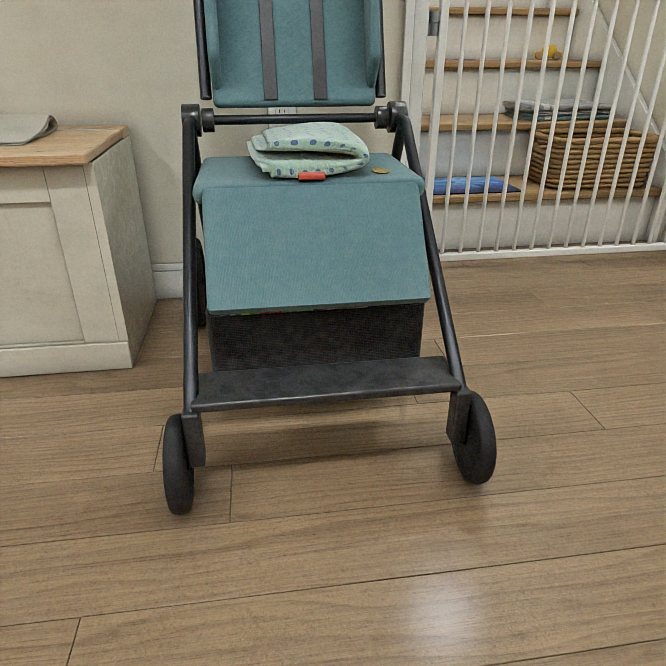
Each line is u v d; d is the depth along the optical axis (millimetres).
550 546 761
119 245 1136
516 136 1987
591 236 1937
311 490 858
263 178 853
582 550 755
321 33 1019
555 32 2312
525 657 622
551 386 1121
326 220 827
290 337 879
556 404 1064
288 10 1009
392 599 688
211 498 843
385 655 625
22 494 849
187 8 1212
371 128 1389
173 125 1320
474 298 1513
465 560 741
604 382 1134
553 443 959
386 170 897
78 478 882
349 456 929
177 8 1210
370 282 817
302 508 824
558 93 1467
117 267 1109
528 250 1672
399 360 863
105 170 1066
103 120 1294
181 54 1252
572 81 2170
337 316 873
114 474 890
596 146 1770
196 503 833
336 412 1041
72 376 1155
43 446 952
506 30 1376
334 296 807
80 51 1222
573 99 2125
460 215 1830
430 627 655
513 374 1162
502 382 1134
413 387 796
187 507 773
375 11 974
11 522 799
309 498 843
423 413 1038
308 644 636
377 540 771
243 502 835
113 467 905
